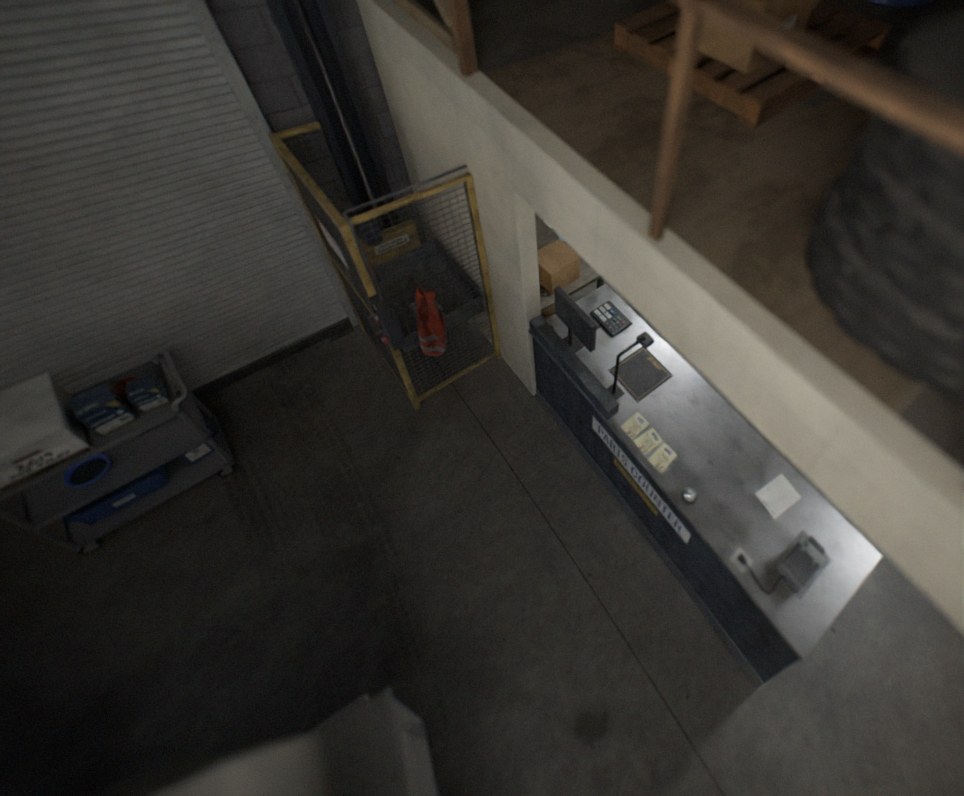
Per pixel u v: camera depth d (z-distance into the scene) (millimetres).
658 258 2192
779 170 2574
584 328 3560
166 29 3040
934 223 1562
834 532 3184
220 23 3201
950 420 1785
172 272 3783
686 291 2143
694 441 3458
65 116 3020
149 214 3489
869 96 1265
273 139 3449
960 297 1560
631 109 2826
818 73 1334
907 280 1661
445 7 2846
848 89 1295
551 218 2799
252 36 3320
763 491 3285
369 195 4120
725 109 2883
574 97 2860
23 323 3468
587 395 3587
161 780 1364
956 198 1466
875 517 1889
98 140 3140
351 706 2890
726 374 2188
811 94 3027
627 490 3845
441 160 3712
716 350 2166
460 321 4208
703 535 3113
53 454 3234
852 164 1894
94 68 2965
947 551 1709
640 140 2658
